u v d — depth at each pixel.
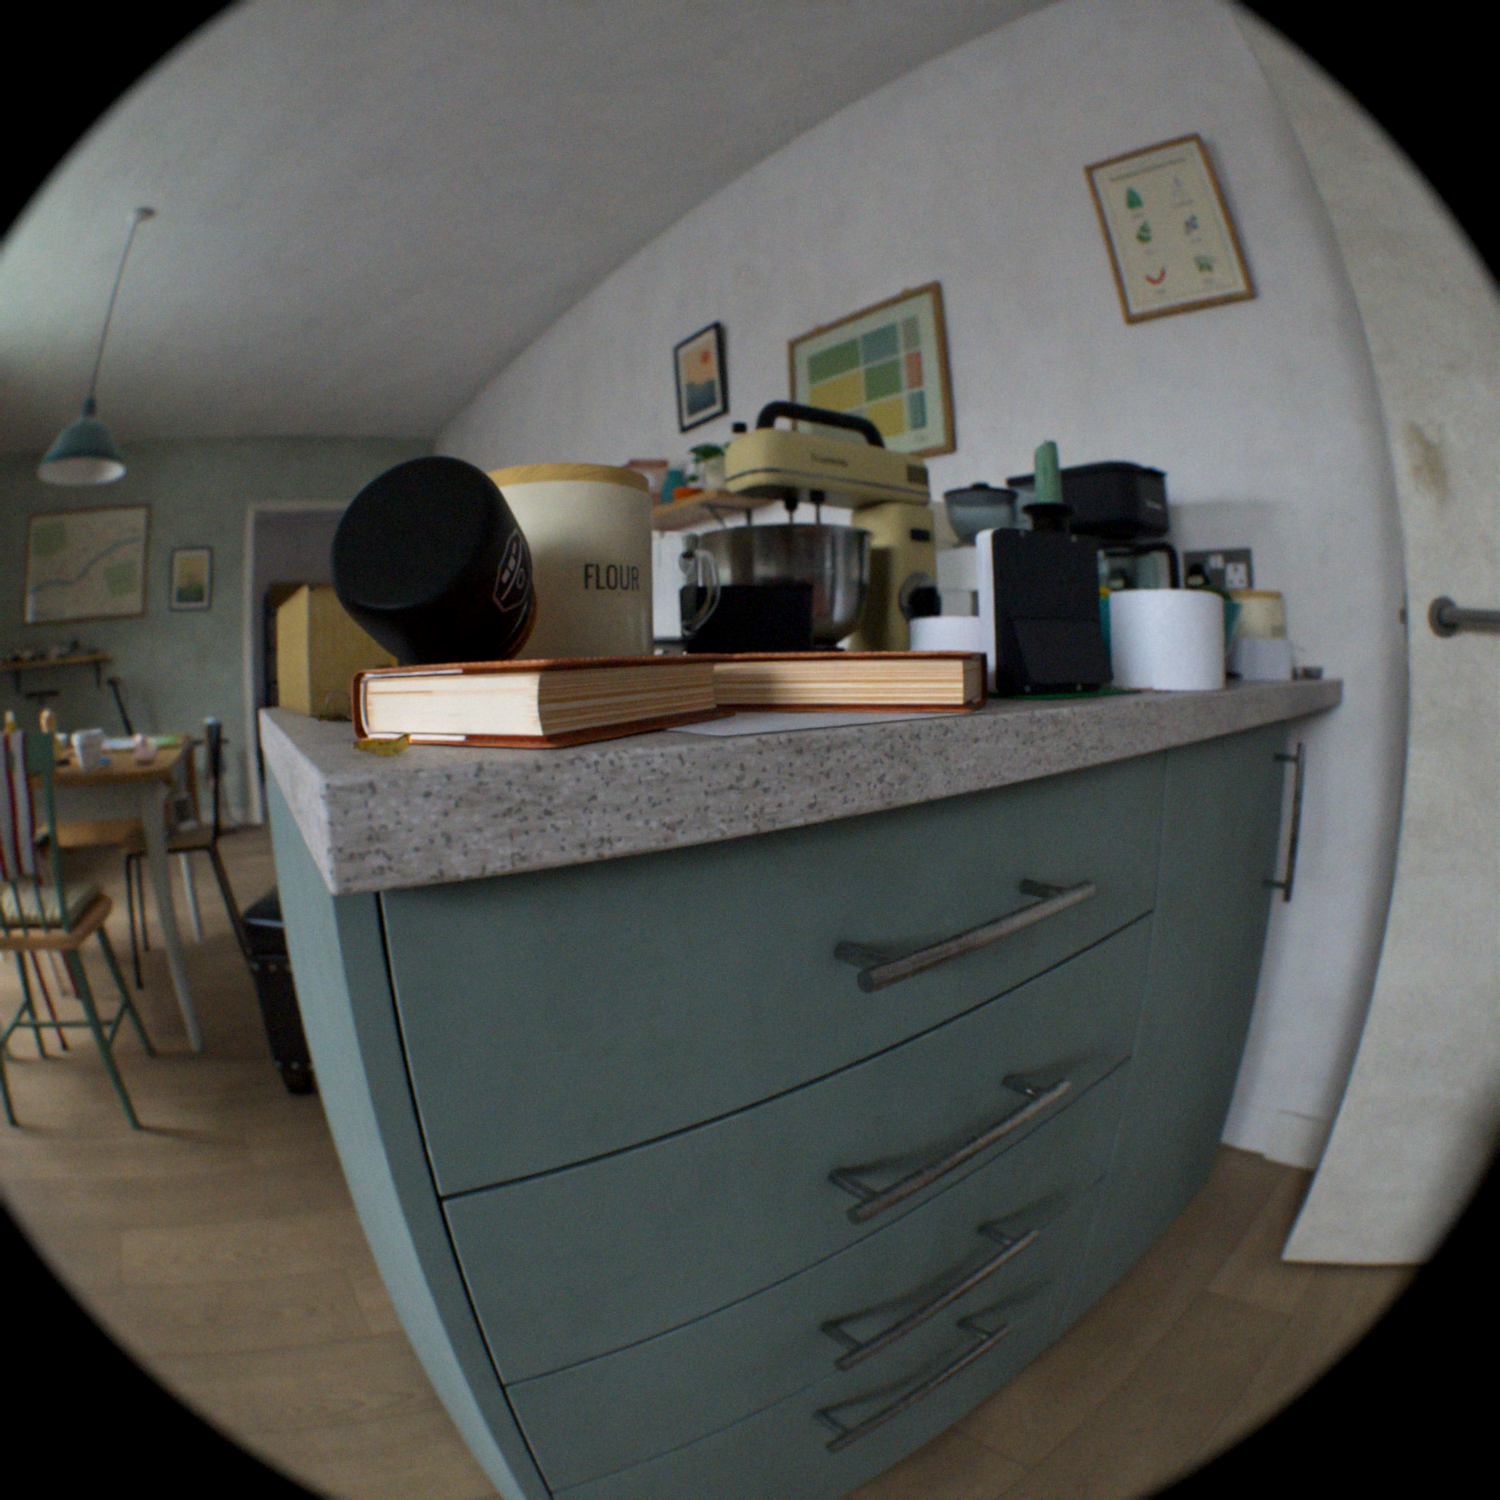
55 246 1.547
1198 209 1.082
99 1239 0.781
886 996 0.420
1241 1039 0.877
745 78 1.674
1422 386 0.650
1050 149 1.335
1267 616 1.058
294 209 1.996
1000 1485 0.539
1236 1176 1.077
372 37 1.233
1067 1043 0.550
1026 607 0.574
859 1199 0.385
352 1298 0.879
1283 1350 0.602
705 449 2.205
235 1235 0.950
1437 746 0.702
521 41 1.405
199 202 1.732
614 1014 0.324
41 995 1.653
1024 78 1.326
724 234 2.337
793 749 0.344
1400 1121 0.700
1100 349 1.364
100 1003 1.725
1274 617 1.057
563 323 3.376
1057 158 1.328
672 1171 0.344
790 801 0.344
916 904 0.429
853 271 1.894
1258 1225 0.915
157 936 2.380
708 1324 0.362
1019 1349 0.611
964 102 1.486
